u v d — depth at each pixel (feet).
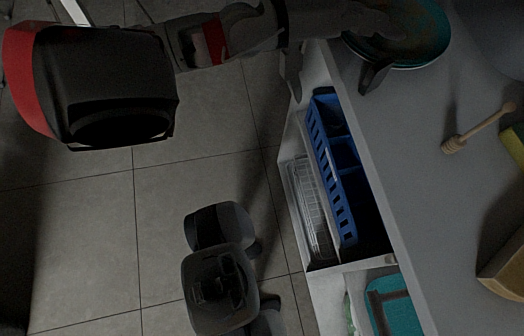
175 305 3.666
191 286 1.304
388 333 1.200
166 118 0.593
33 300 3.580
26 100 0.550
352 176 2.678
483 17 1.516
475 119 1.418
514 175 1.316
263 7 1.189
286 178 4.058
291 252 4.009
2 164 4.192
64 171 4.215
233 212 1.823
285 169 4.108
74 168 4.243
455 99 1.456
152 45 0.600
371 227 2.510
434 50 1.465
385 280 2.285
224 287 1.327
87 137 0.585
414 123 1.385
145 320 3.582
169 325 3.580
